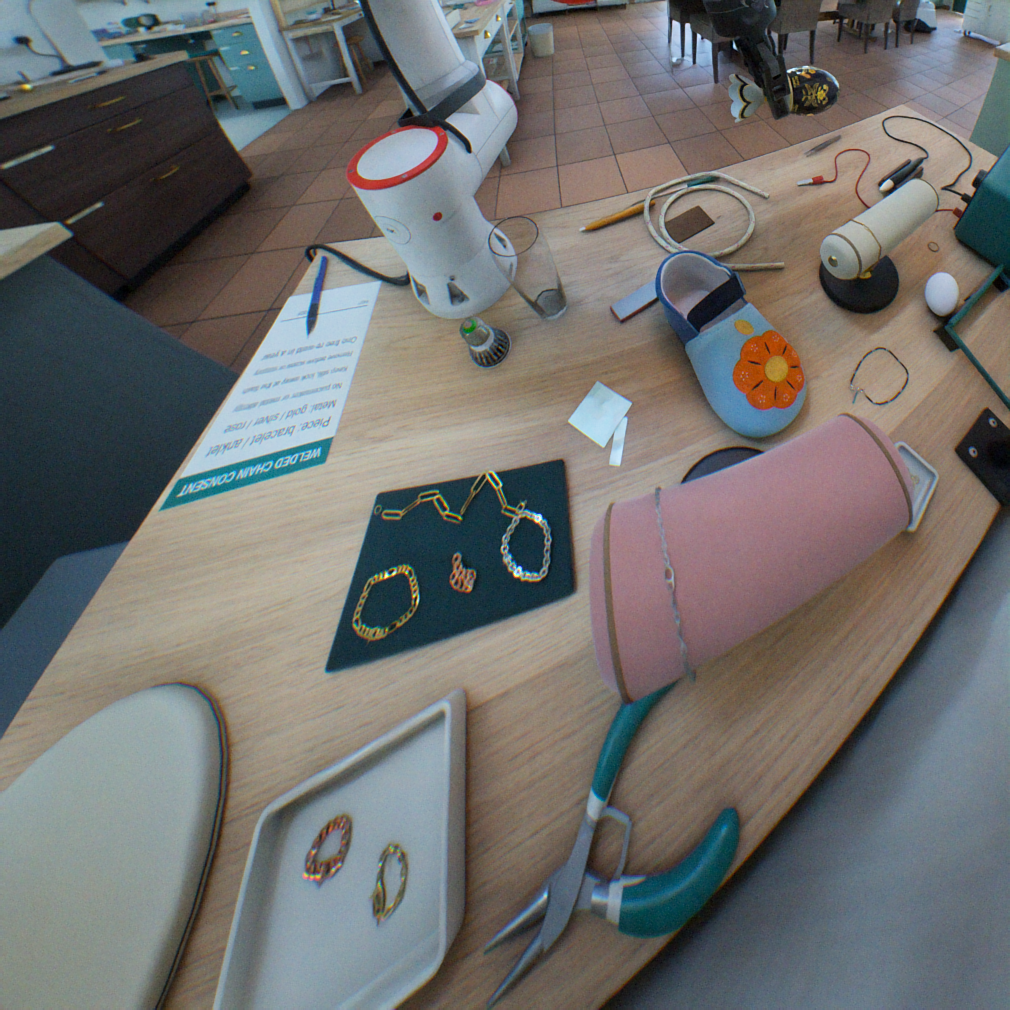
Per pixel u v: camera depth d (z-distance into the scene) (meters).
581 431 0.190
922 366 0.237
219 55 1.531
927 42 3.985
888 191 0.510
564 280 0.352
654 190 0.508
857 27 4.208
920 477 0.143
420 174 0.236
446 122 0.310
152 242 0.480
